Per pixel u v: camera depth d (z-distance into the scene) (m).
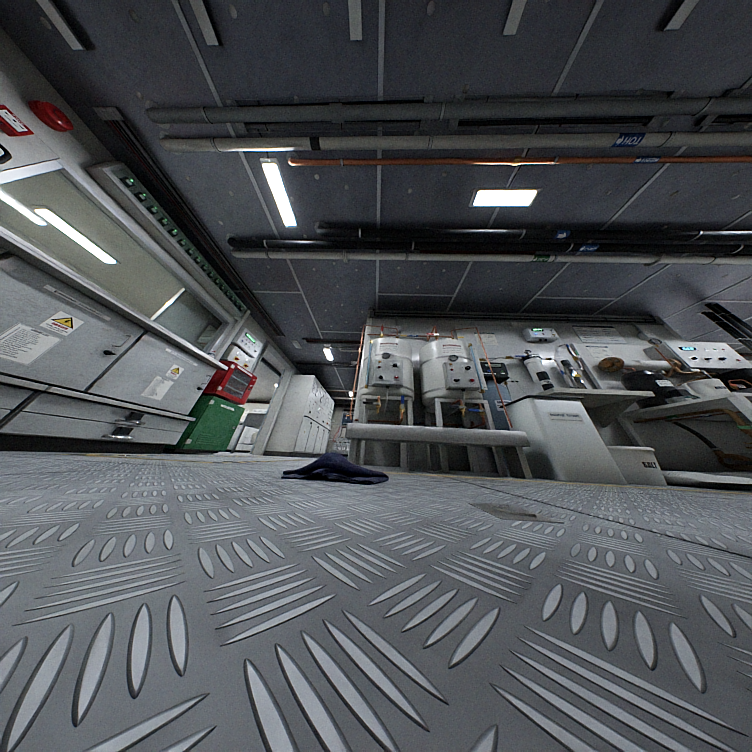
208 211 1.463
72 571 0.084
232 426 2.030
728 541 0.170
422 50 0.846
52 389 0.858
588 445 0.920
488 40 0.819
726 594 0.093
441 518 0.192
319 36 0.830
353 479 0.410
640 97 0.916
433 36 0.817
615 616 0.075
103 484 0.263
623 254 1.598
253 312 2.500
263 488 0.298
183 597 0.073
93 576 0.081
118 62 0.910
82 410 0.966
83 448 1.027
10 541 0.105
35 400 0.832
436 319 2.228
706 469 1.346
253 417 3.544
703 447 1.426
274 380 4.819
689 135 0.968
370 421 1.537
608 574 0.105
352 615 0.069
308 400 3.612
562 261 1.584
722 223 1.368
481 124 1.013
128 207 1.267
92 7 0.798
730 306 2.028
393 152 1.132
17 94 0.892
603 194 1.257
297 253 1.645
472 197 1.294
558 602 0.081
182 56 0.888
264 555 0.105
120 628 0.059
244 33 0.832
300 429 3.288
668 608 0.081
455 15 0.777
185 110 0.977
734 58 0.828
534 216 1.387
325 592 0.079
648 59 0.839
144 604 0.068
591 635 0.066
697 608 0.082
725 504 0.402
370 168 1.200
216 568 0.091
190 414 1.678
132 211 1.288
